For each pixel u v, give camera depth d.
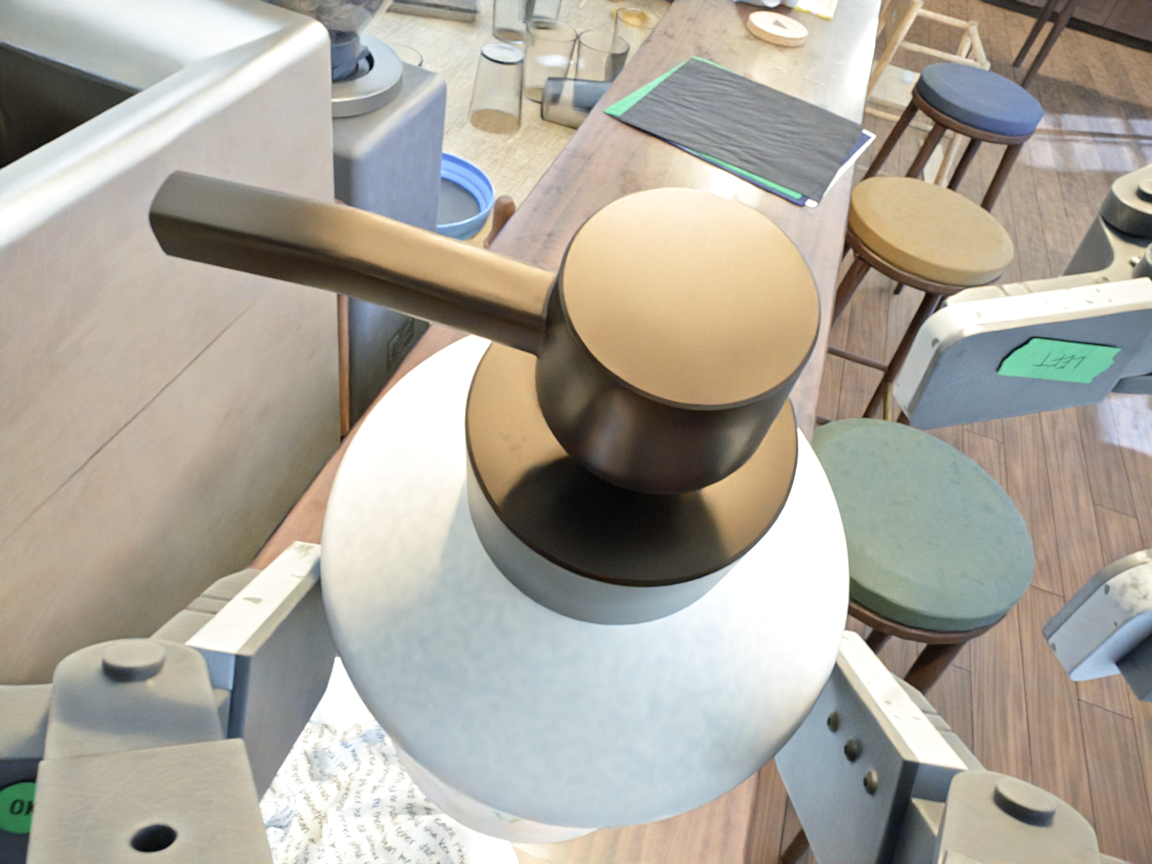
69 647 0.399
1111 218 0.146
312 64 0.421
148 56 0.371
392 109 0.576
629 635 0.085
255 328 0.462
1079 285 0.137
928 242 1.519
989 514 1.061
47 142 0.424
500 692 0.088
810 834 0.104
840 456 1.084
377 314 0.659
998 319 0.125
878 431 1.132
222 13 0.408
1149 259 0.133
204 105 0.355
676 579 0.070
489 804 0.092
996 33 4.988
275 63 0.393
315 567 0.106
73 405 0.340
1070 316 0.126
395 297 0.062
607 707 0.088
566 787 0.090
